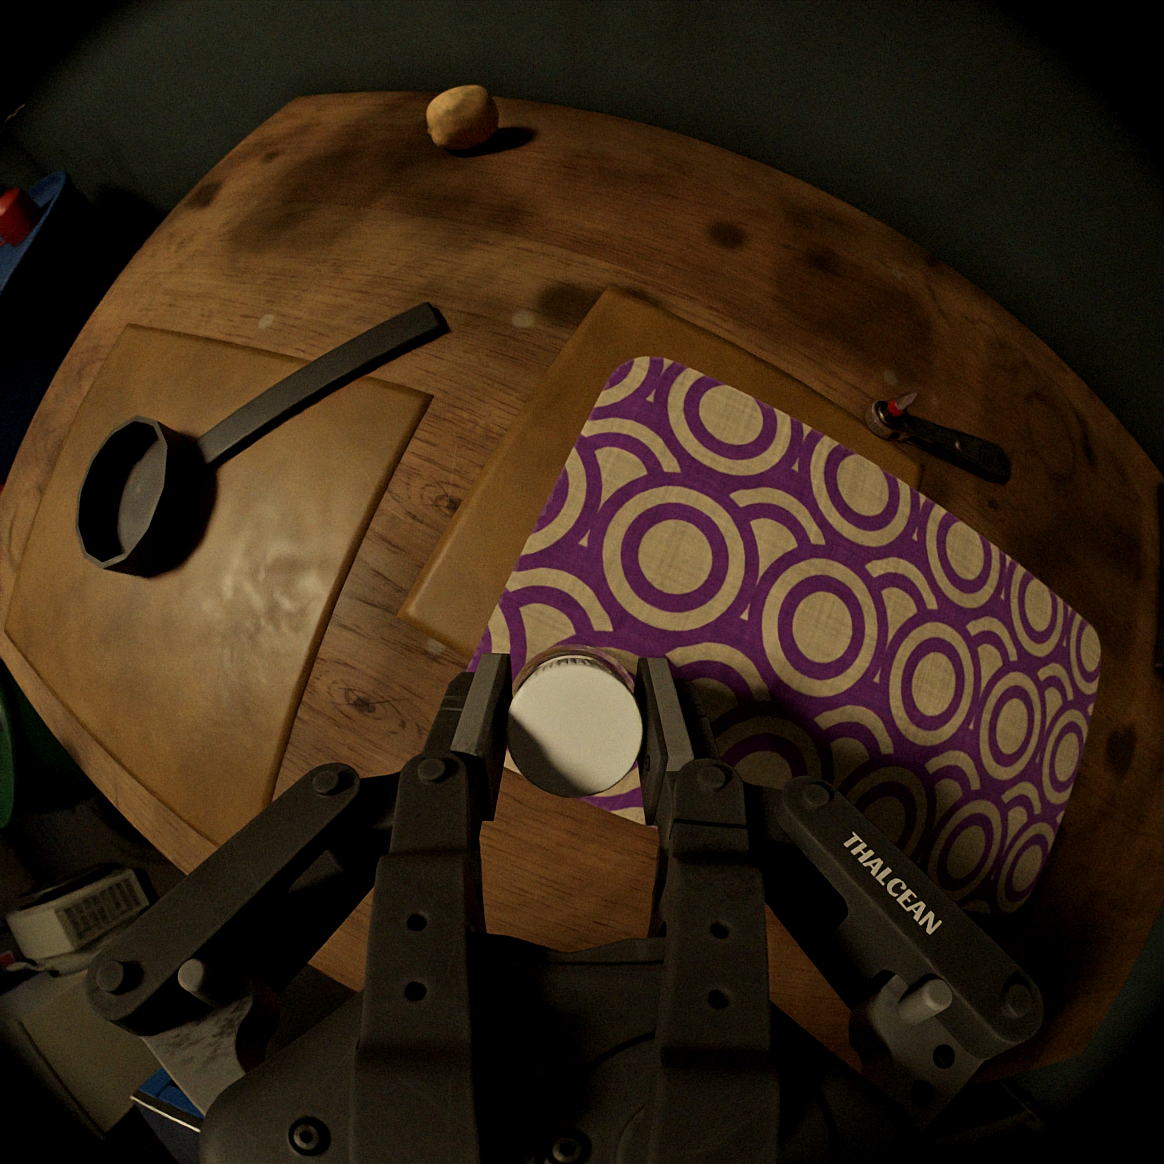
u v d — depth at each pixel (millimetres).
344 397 202
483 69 225
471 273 214
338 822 62
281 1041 851
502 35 191
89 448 199
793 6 116
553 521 191
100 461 176
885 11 93
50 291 317
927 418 206
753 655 184
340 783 68
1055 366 220
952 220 197
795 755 178
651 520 192
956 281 225
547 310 210
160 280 219
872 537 193
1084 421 213
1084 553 197
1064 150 98
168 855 166
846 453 198
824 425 203
